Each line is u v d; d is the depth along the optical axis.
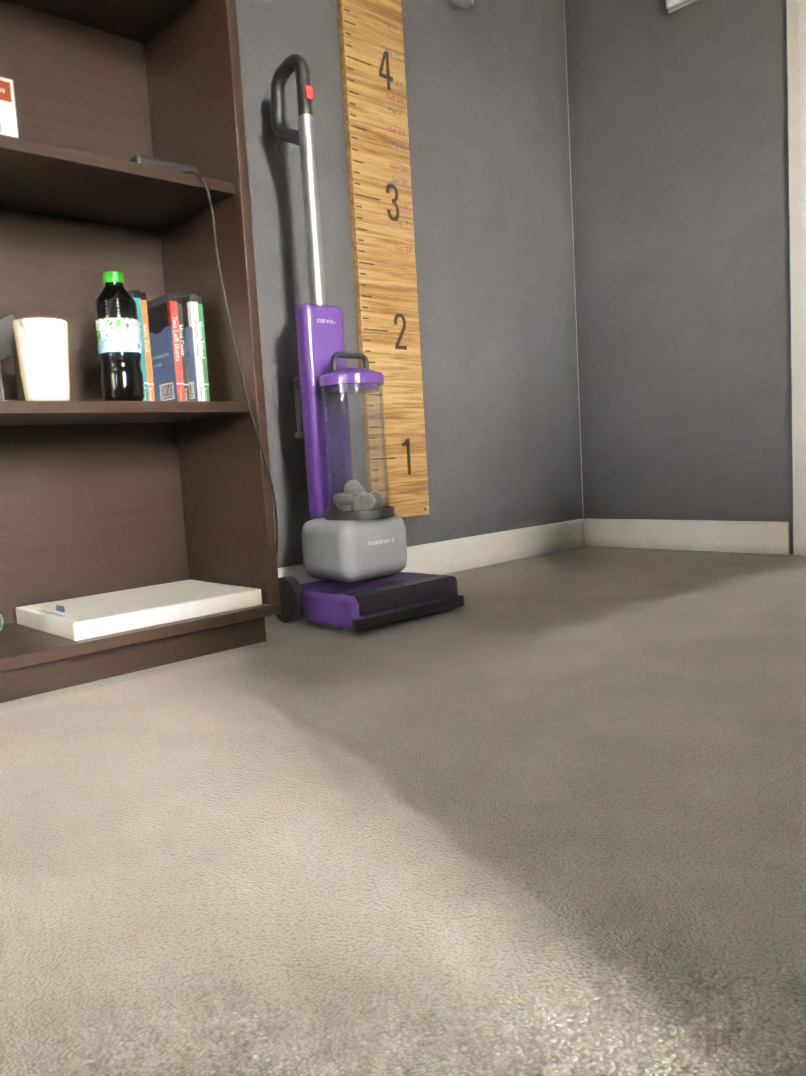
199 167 1.447
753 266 2.140
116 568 1.535
